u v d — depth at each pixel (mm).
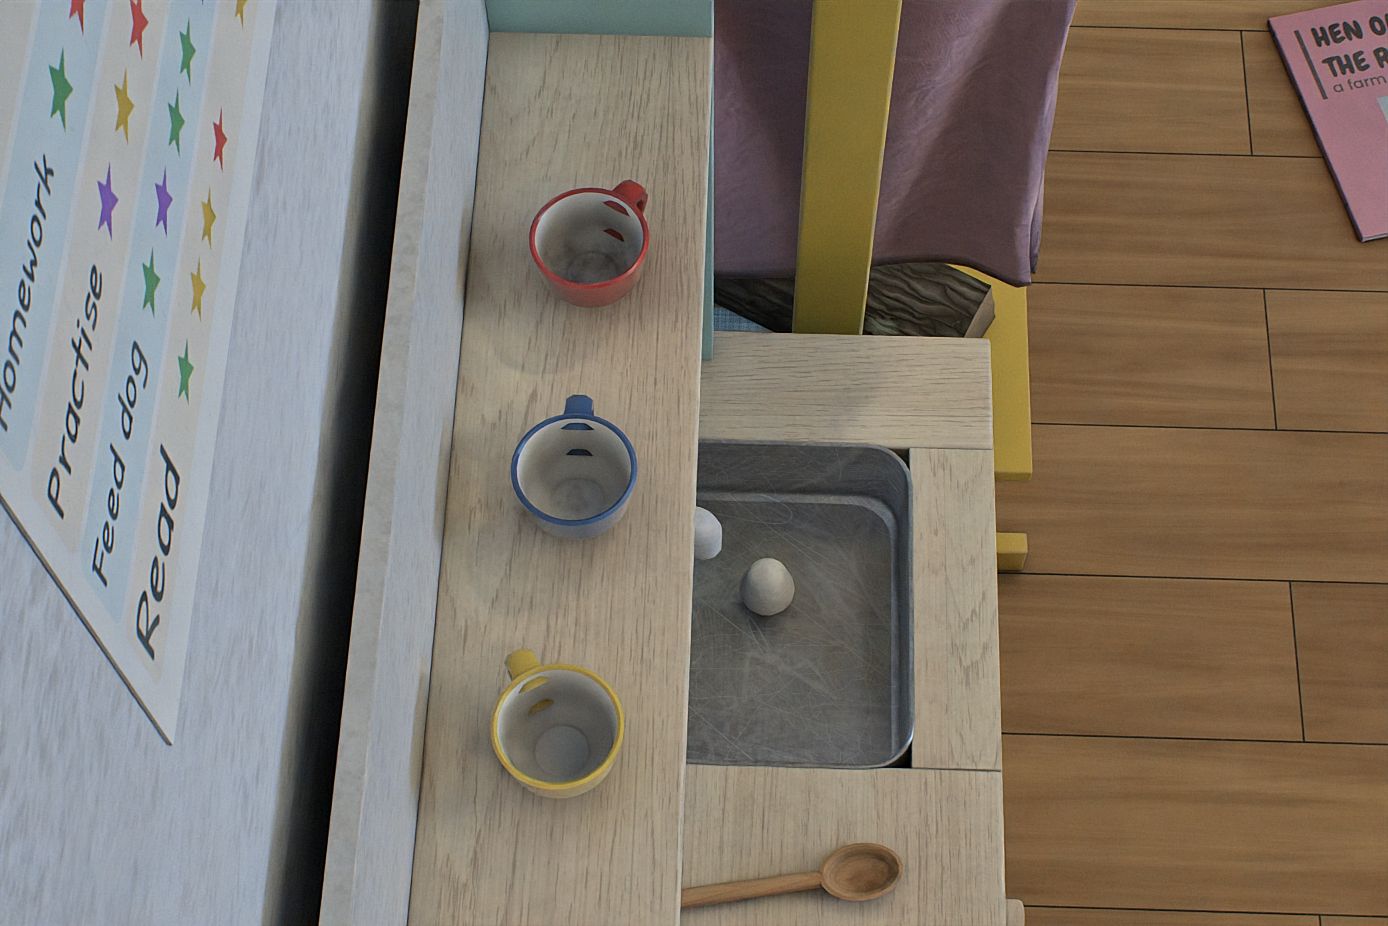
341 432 998
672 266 1148
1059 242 2178
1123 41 2284
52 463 575
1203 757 1948
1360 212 2183
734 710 1499
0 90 528
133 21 639
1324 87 2248
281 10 847
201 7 717
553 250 1136
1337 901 1893
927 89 1504
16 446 547
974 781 1399
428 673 1047
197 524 731
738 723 1495
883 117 1409
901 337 1539
